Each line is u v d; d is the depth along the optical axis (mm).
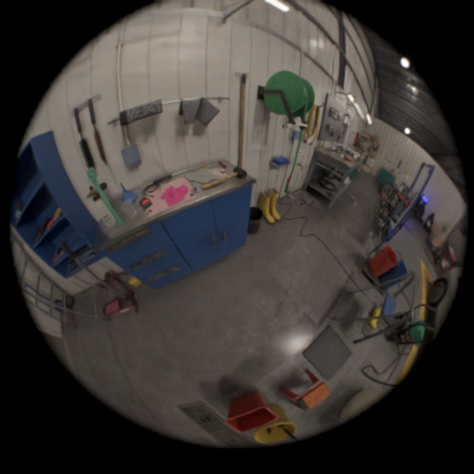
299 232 1639
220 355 675
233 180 810
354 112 1805
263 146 1212
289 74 482
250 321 915
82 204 463
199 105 576
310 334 767
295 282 1170
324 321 833
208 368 568
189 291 1084
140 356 487
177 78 432
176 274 1000
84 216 471
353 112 1777
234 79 604
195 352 669
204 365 586
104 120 328
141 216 568
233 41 328
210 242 996
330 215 1898
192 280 1168
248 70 576
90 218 544
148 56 204
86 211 505
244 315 956
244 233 1224
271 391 380
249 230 1543
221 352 697
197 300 1030
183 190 682
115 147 488
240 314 962
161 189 733
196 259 1032
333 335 694
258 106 866
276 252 1430
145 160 686
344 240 1528
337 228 1694
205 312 956
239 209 948
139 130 534
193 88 537
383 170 3321
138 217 562
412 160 1707
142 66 239
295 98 583
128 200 622
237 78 605
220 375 525
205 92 599
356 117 2037
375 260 967
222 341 774
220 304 1022
